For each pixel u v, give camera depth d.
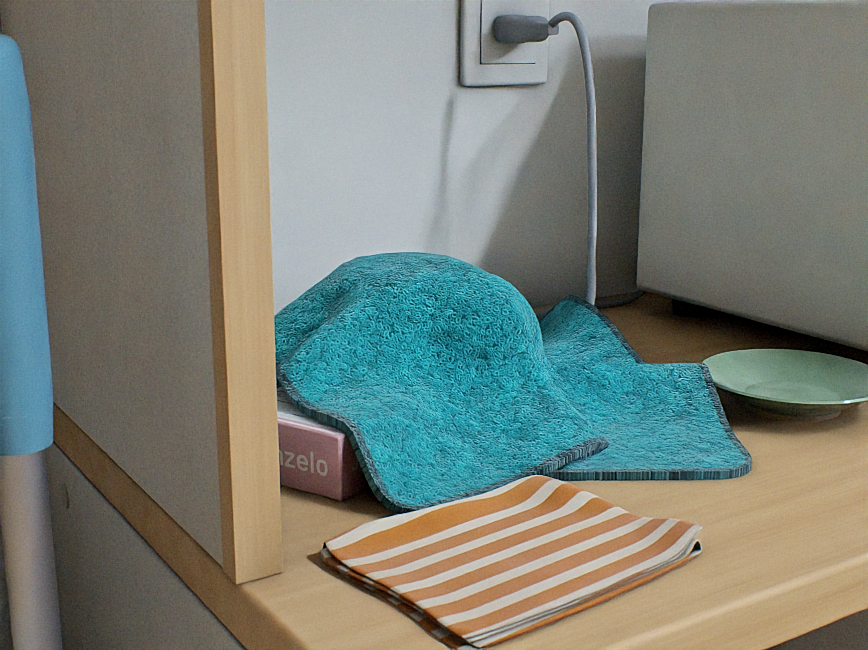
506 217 0.822
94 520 0.587
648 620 0.400
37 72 0.569
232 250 0.396
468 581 0.422
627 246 0.889
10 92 0.385
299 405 0.519
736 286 0.749
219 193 0.389
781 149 0.704
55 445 0.641
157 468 0.487
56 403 0.623
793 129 0.694
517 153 0.815
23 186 0.394
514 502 0.491
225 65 0.381
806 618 0.436
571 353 0.688
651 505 0.497
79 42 0.503
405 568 0.432
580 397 0.601
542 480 0.500
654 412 0.595
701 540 0.463
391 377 0.542
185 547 0.470
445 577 0.425
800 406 0.582
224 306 0.399
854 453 0.558
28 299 0.402
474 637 0.382
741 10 0.716
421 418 0.525
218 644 0.451
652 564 0.432
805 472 0.534
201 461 0.440
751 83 0.717
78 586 0.636
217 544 0.437
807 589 0.433
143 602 0.532
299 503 0.498
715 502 0.500
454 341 0.552
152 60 0.429
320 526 0.475
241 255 0.398
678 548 0.443
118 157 0.478
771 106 0.706
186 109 0.406
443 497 0.492
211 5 0.374
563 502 0.488
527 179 0.825
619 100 0.855
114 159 0.482
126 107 0.461
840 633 0.691
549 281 0.855
